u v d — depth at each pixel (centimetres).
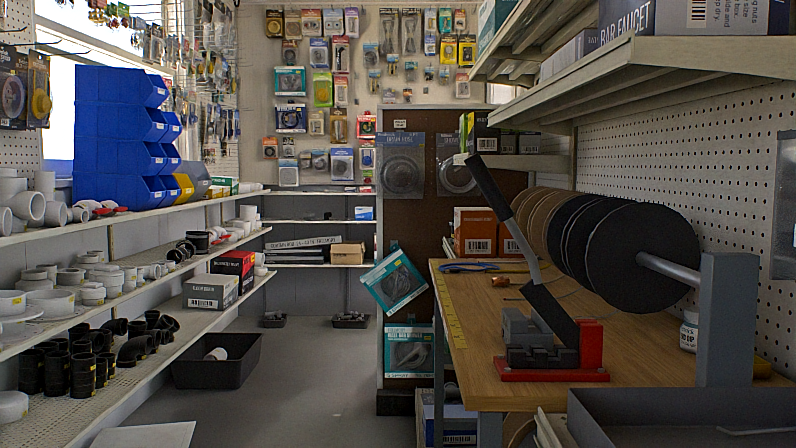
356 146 427.7
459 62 413.4
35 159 193.0
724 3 74.7
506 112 157.8
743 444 66.8
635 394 70.8
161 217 304.7
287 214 437.9
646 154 136.0
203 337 343.3
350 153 420.4
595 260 106.3
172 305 300.0
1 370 183.6
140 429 239.1
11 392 172.0
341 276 441.9
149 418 265.8
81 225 166.3
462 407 215.3
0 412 163.0
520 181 263.8
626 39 71.6
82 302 179.4
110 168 211.9
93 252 224.7
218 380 298.2
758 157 93.1
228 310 295.7
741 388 70.9
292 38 417.1
